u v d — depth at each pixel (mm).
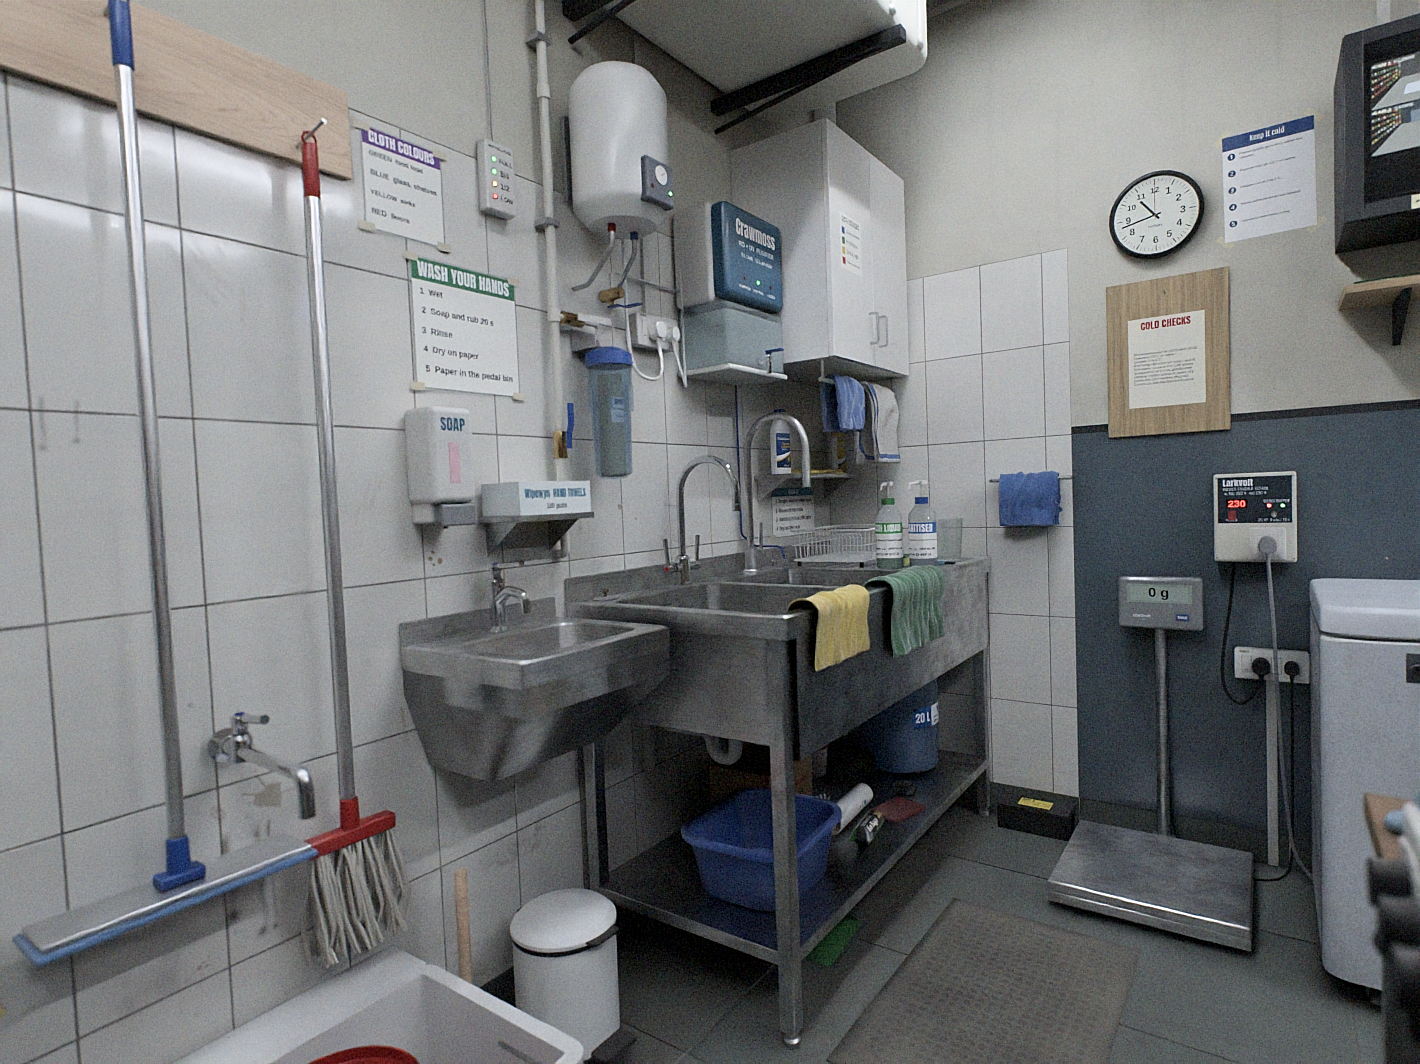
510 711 1339
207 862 1213
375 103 1491
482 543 1686
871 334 2522
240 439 1290
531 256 1806
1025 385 2580
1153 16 2310
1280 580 2208
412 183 1550
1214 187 2246
